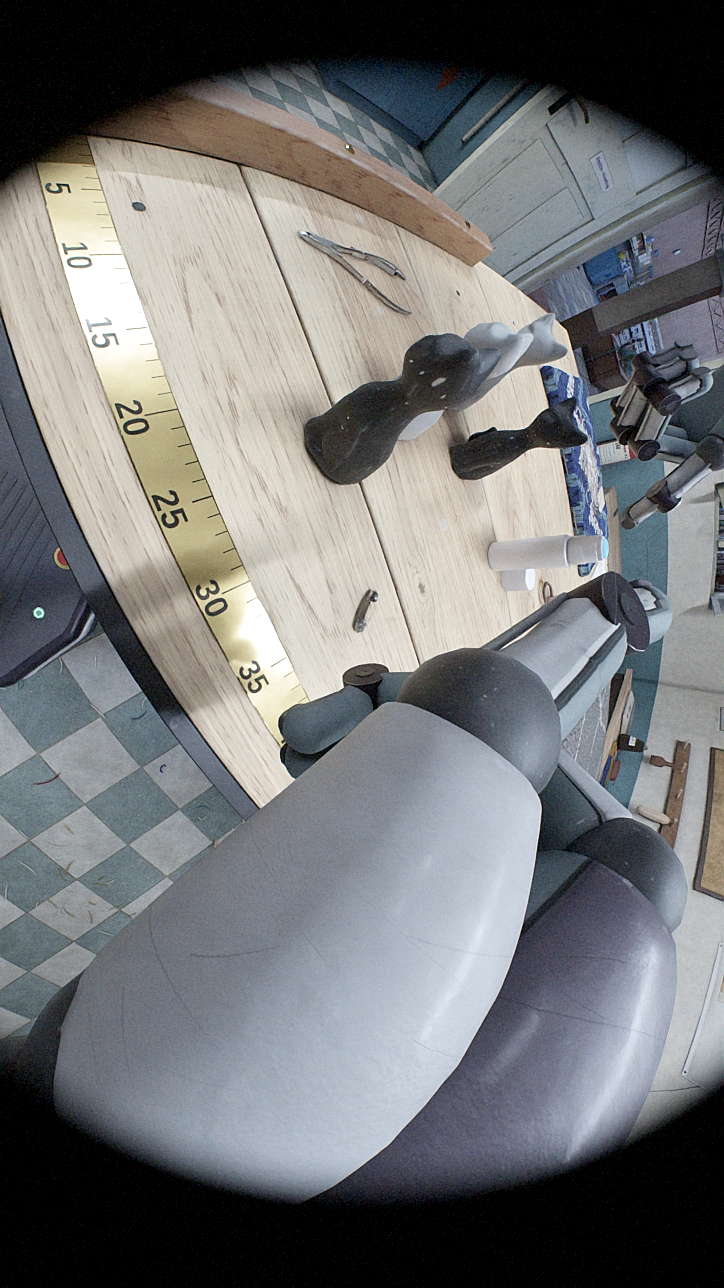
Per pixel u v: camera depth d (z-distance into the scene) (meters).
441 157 1.098
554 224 0.938
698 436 0.132
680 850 1.067
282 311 0.144
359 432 0.141
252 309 0.134
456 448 0.244
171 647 0.136
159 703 0.136
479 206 0.856
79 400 0.095
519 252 1.158
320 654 0.190
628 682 1.630
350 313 0.173
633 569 1.906
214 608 0.146
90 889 0.635
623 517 0.178
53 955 0.537
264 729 0.170
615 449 1.519
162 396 0.116
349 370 0.179
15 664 0.397
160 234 0.093
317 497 0.178
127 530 0.118
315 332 0.160
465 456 0.244
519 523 0.348
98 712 0.669
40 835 0.563
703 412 0.127
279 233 0.130
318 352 0.163
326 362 0.168
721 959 0.616
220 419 0.136
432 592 0.251
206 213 0.102
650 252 3.864
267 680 0.168
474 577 0.290
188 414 0.126
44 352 0.081
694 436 0.135
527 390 0.358
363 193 0.147
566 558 0.241
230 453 0.142
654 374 0.112
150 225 0.089
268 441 0.154
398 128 0.931
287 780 0.182
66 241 0.069
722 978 0.563
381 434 0.140
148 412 0.113
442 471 0.247
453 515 0.261
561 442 0.187
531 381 0.368
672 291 1.580
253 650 0.161
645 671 2.141
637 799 1.418
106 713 0.685
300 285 0.147
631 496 1.693
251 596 0.158
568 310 3.128
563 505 0.457
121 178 0.071
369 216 0.168
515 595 0.352
